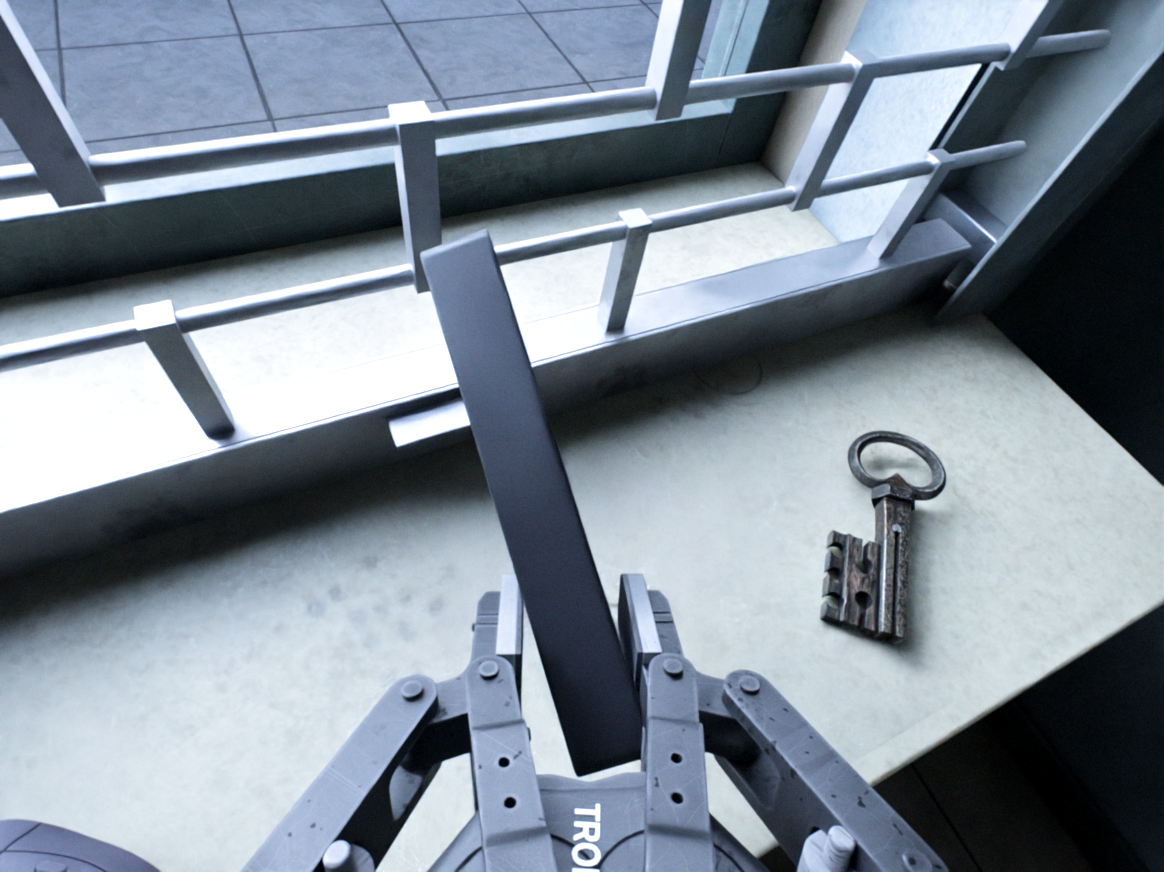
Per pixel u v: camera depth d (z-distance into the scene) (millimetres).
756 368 415
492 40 1797
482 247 195
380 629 293
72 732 256
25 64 154
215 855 240
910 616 329
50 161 172
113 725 259
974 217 440
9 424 329
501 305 192
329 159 405
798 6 447
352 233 440
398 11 1826
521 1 1958
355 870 123
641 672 172
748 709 151
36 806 242
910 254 417
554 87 1698
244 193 386
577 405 375
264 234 413
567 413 376
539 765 270
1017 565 354
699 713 158
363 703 275
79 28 1579
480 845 121
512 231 462
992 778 840
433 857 247
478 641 176
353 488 332
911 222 391
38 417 333
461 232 455
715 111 496
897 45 415
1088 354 639
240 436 282
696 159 522
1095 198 589
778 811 145
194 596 292
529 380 188
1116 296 603
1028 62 380
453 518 329
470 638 296
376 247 435
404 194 229
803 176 317
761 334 402
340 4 1809
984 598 340
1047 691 791
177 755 256
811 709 296
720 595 323
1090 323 629
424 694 153
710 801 270
